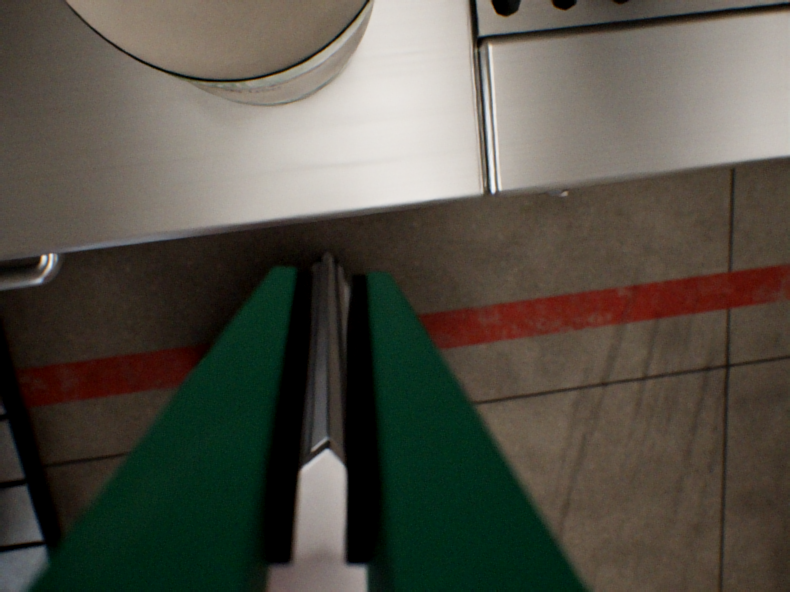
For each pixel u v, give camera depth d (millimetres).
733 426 1296
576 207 1148
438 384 52
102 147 205
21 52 196
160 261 1103
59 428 1162
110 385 1150
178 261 1106
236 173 211
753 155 226
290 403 52
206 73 118
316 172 214
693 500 1333
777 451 1322
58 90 200
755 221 1188
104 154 206
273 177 213
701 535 1357
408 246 1137
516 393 1231
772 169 1165
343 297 878
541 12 208
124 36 109
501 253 1157
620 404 1259
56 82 199
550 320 1199
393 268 1145
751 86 220
